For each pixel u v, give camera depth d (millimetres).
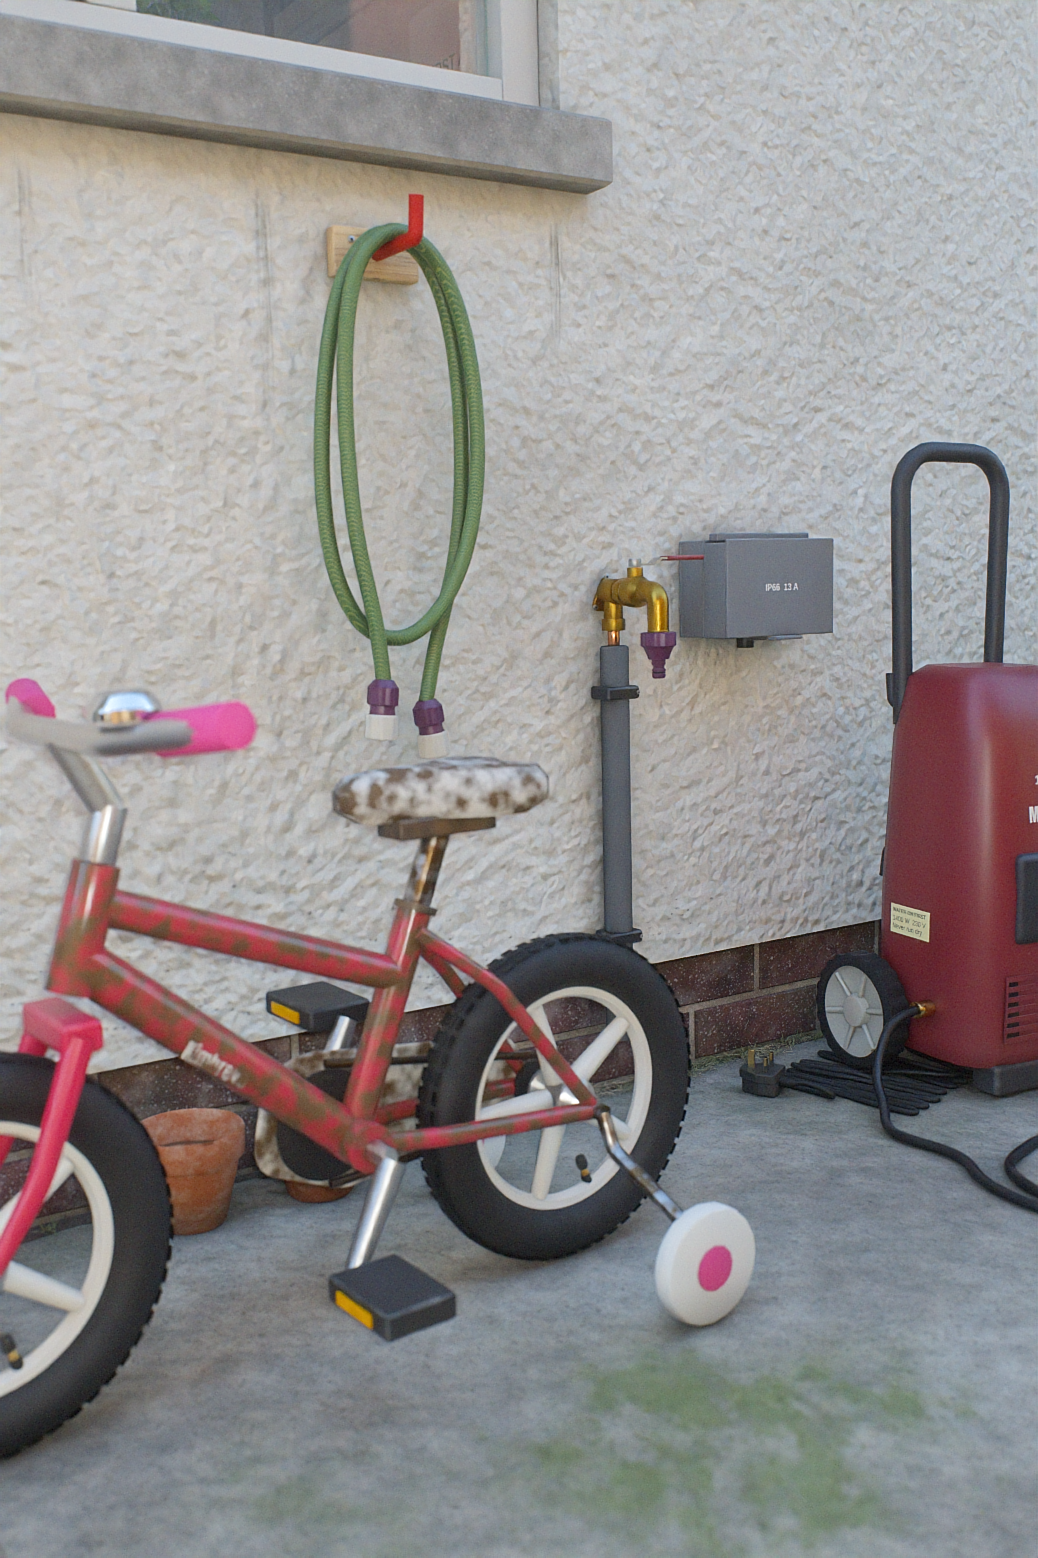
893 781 1893
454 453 1630
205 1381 1219
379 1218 1206
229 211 1512
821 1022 1978
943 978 1822
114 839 1115
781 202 1891
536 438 1734
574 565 1781
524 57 1718
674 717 1887
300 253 1557
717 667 1916
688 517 1865
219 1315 1329
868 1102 1807
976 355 2107
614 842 1818
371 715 1577
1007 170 2101
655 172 1784
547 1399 1180
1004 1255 1407
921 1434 1119
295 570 1591
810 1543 997
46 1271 1423
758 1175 1609
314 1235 1487
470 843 1745
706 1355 1240
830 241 1941
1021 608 2214
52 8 1439
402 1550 1000
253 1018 1621
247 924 1192
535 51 1725
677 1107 1476
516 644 1750
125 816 1122
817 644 2004
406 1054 1364
